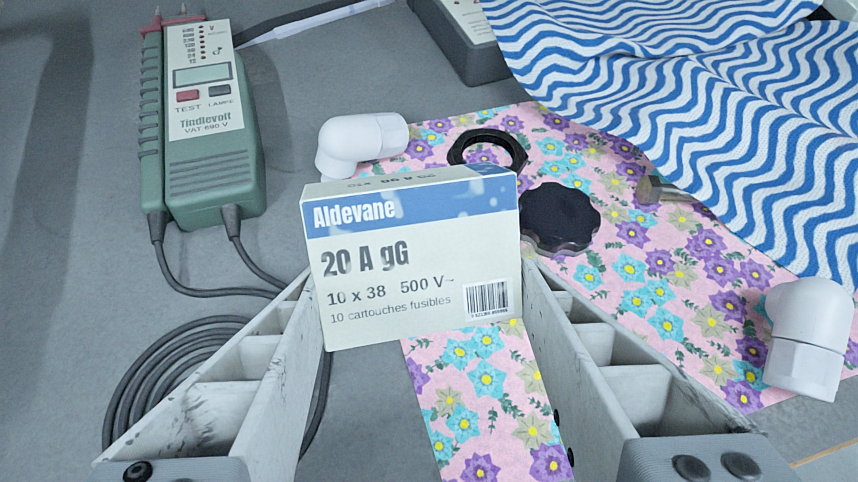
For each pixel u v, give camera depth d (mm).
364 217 125
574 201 294
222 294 267
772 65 401
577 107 349
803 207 308
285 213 304
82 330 255
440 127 348
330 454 224
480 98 373
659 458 70
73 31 407
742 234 295
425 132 344
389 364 250
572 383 98
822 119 359
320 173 324
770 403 241
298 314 112
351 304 130
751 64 400
